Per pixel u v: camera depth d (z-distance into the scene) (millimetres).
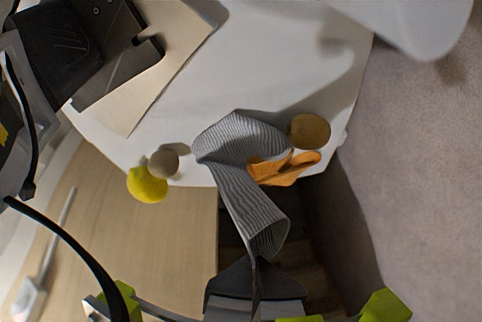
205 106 176
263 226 76
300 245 563
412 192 134
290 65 154
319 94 176
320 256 443
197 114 182
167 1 101
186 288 109
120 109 153
